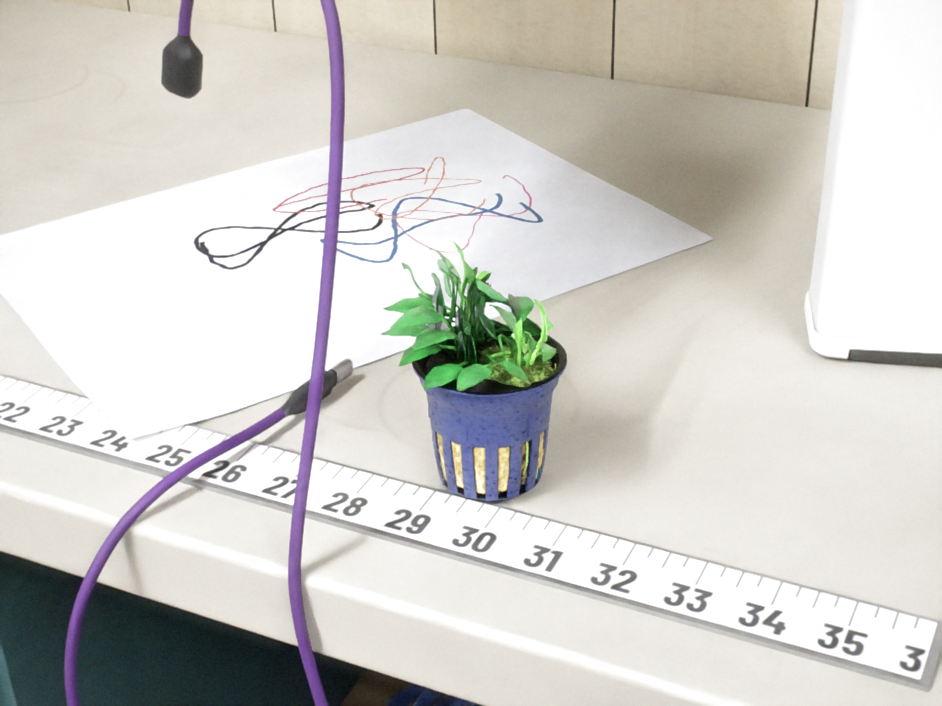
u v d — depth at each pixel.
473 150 0.809
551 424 0.580
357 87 0.895
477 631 0.482
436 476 0.553
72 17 1.023
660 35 0.887
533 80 0.898
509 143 0.816
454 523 0.524
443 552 0.511
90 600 0.736
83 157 0.815
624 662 0.466
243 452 0.565
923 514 0.526
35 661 0.705
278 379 0.611
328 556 0.514
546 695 0.481
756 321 0.645
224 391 0.605
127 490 0.550
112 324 0.655
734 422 0.579
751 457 0.558
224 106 0.874
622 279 0.680
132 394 0.603
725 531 0.521
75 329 0.652
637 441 0.569
